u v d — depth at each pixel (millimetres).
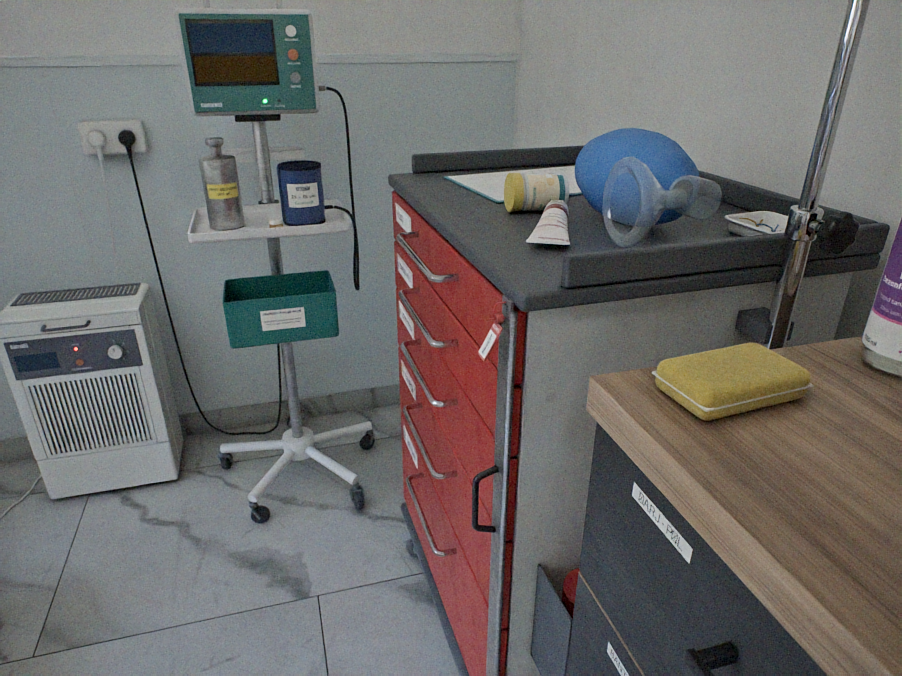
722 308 766
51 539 1659
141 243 1804
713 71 1095
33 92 1584
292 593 1497
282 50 1360
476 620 1017
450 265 899
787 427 514
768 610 412
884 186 818
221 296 1931
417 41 1780
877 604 353
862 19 595
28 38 1537
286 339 1523
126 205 1751
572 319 709
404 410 1184
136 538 1662
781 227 854
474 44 1826
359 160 1873
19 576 1545
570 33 1564
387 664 1328
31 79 1571
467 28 1802
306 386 2140
